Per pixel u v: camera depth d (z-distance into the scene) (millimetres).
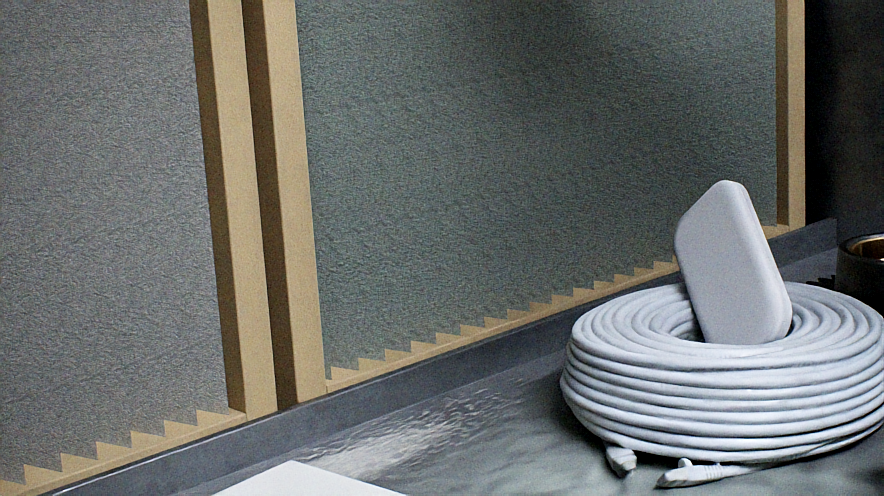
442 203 921
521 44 954
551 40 964
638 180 1041
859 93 1126
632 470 782
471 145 923
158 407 801
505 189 963
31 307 749
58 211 751
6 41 715
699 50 1057
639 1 1010
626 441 788
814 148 1164
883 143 1120
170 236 794
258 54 813
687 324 871
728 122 1099
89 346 790
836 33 1130
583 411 813
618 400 790
